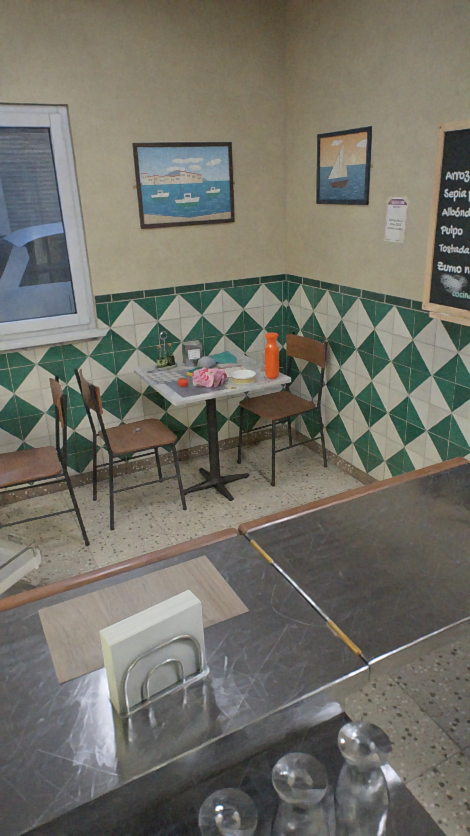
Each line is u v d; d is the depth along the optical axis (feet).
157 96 10.570
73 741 2.674
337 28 9.949
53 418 11.585
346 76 9.980
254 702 2.829
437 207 8.724
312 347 12.085
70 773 2.532
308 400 13.169
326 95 10.533
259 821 2.805
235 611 3.421
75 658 3.132
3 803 2.426
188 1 10.317
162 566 3.858
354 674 2.972
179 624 2.838
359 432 11.692
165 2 10.159
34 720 2.788
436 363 9.448
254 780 2.992
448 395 9.358
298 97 11.268
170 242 11.521
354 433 11.852
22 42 9.419
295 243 12.358
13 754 2.629
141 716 2.782
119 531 10.626
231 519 10.855
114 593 3.615
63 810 2.387
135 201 10.972
